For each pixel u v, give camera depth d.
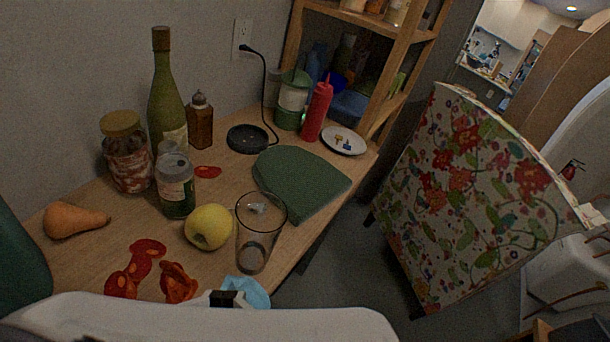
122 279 0.338
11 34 0.237
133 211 0.455
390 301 1.371
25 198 0.369
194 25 0.507
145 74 0.481
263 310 0.135
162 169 0.391
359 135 0.809
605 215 1.124
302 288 1.337
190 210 0.461
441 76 1.217
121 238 0.410
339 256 1.533
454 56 1.129
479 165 0.901
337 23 1.026
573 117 1.225
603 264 0.908
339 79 1.045
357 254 1.569
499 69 2.790
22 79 0.277
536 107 2.346
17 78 0.269
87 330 0.098
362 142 0.774
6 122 0.283
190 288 0.359
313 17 0.857
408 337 1.225
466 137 0.953
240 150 0.634
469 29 1.017
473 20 0.983
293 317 0.127
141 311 0.123
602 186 1.229
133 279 0.348
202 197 0.517
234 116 0.762
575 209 0.563
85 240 0.388
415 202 1.245
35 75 0.293
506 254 0.784
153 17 0.419
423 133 1.182
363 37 1.305
